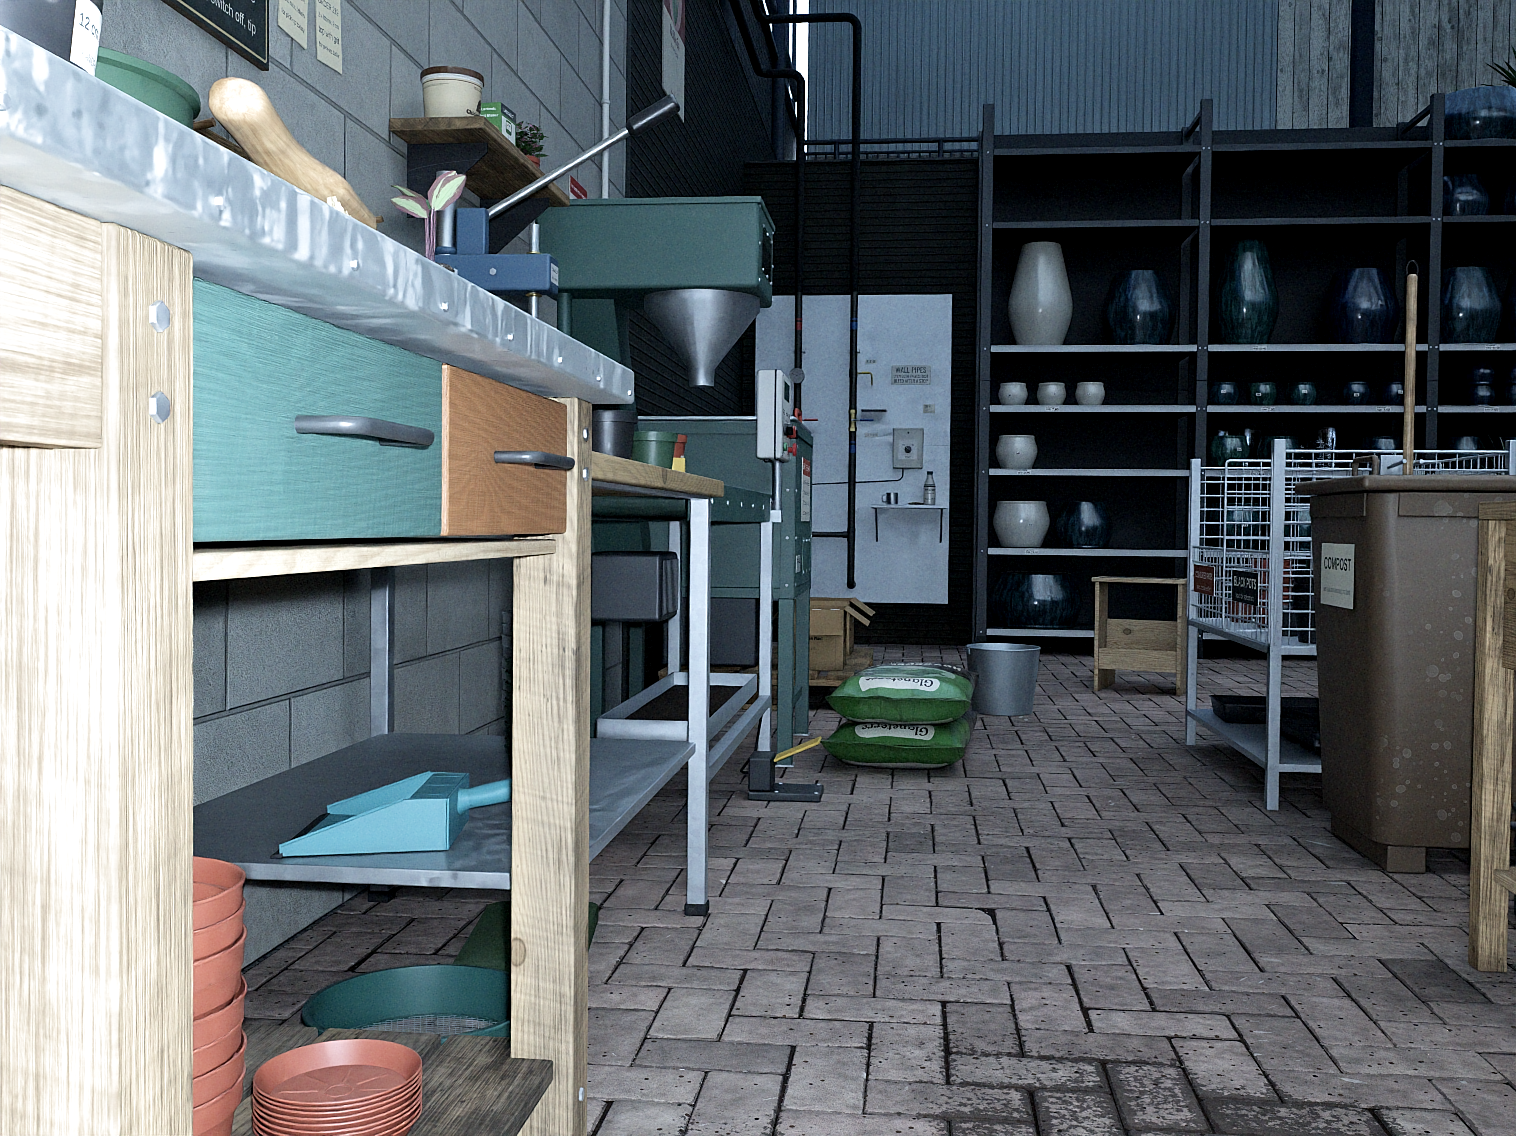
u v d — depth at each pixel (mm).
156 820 613
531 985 1384
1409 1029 1997
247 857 1635
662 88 5660
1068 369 8138
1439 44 12337
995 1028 1986
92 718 581
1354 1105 1738
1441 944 2409
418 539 1245
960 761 4226
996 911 2590
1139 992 2145
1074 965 2273
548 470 1290
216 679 2101
